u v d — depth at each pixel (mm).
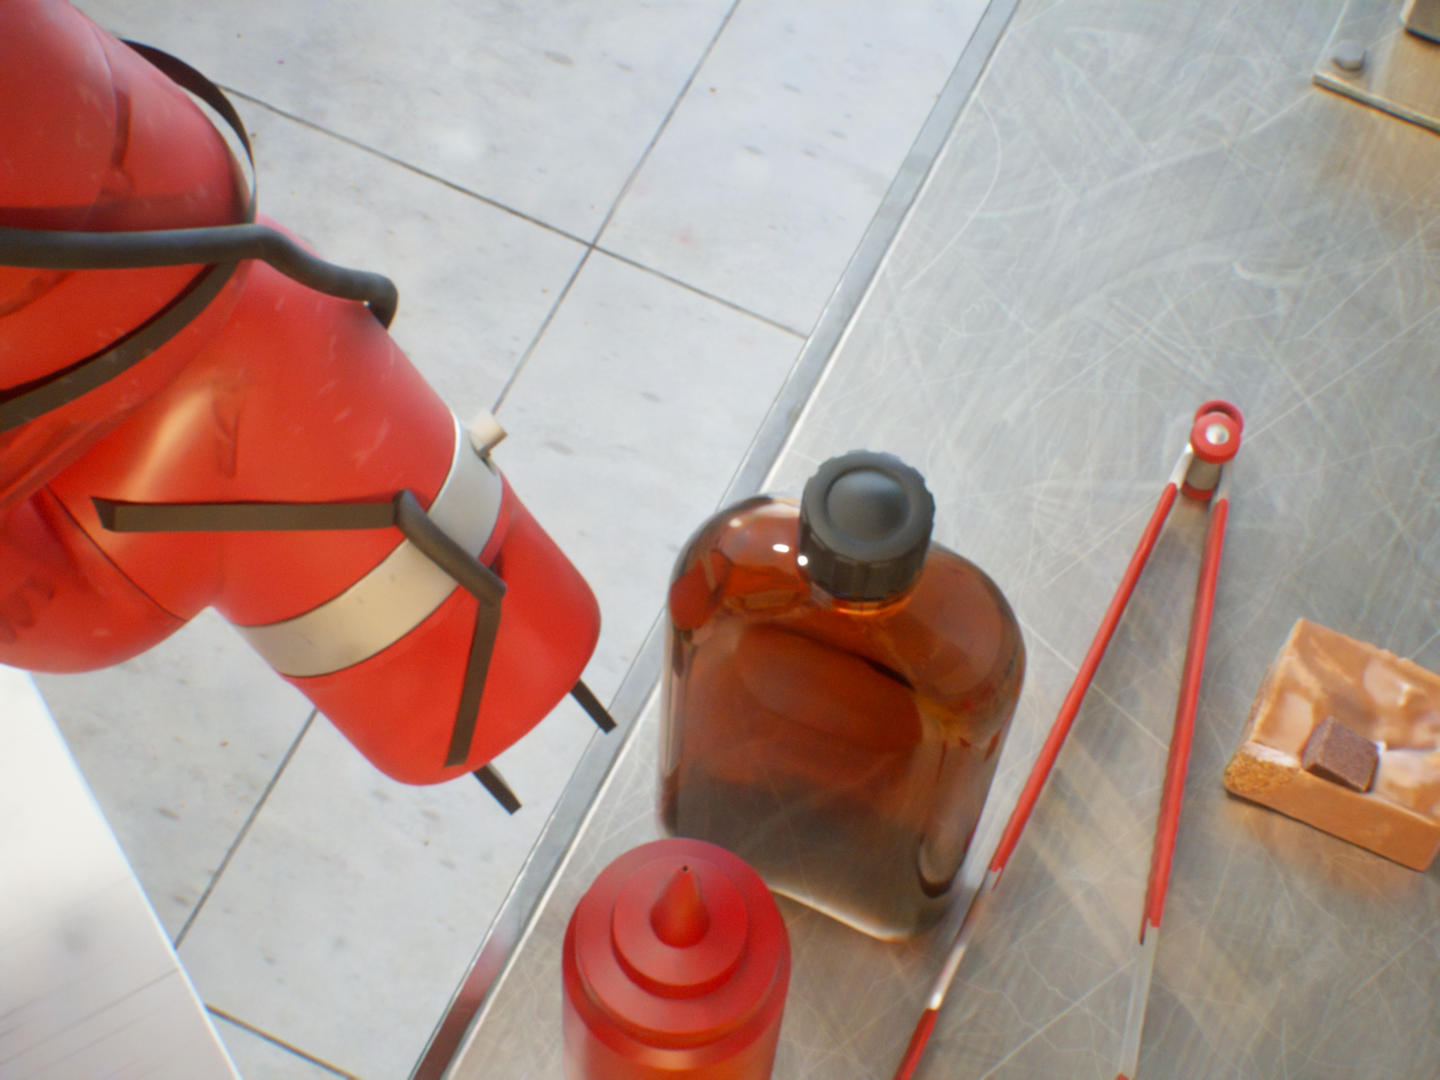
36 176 544
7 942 902
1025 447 934
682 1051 674
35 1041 887
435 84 2093
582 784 921
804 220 2054
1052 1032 843
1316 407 947
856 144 2087
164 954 902
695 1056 675
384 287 698
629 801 870
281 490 682
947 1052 838
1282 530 925
